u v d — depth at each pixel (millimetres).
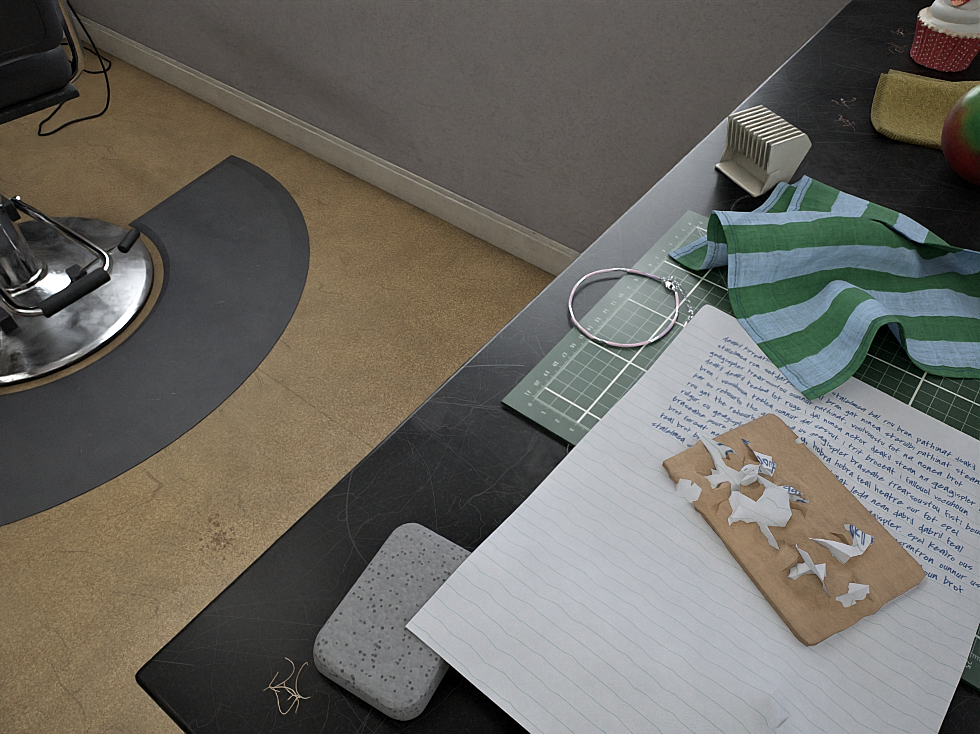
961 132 567
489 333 1673
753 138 572
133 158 2120
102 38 2498
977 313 503
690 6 1222
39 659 1192
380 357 1624
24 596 1261
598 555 378
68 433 1470
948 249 512
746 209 583
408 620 347
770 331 490
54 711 1140
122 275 1755
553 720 320
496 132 1658
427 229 1916
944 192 599
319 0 1758
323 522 400
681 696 327
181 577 1285
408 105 1784
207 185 2016
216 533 1341
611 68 1382
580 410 447
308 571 381
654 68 1328
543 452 431
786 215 519
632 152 1465
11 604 1252
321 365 1607
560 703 324
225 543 1328
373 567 364
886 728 332
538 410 447
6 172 2072
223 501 1385
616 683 329
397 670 332
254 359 1610
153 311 1701
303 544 391
